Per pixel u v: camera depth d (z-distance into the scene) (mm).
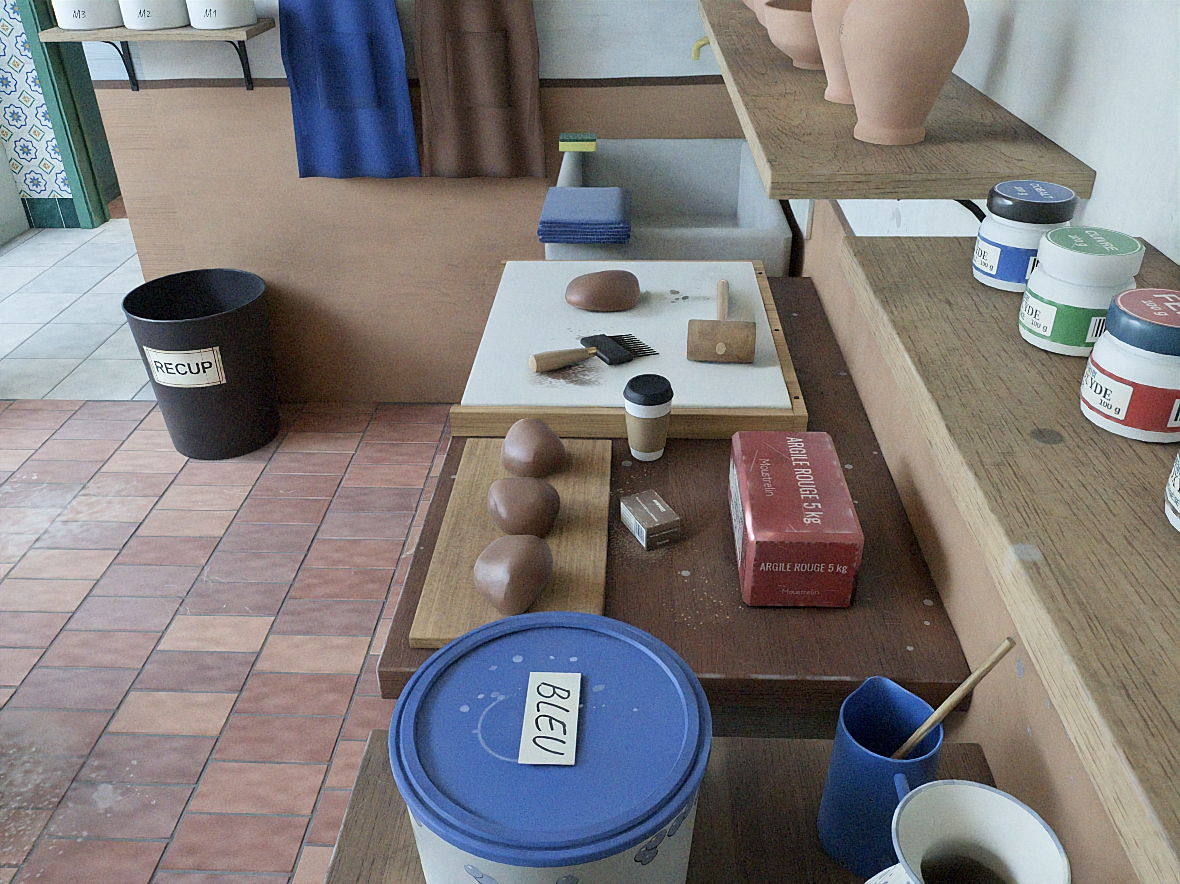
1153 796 268
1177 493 367
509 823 652
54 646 2181
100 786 1847
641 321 1605
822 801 845
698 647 1007
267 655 2148
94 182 4656
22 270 4208
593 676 768
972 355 504
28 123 4432
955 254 630
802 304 1771
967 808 611
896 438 1262
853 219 1525
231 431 2811
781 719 1076
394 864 839
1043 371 487
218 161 2765
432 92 2592
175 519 2598
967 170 725
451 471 1303
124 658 2145
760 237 1937
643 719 729
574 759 693
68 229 4672
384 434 2968
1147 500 390
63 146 4470
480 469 1276
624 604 1067
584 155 2584
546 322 1607
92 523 2586
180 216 2853
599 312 1639
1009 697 877
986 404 459
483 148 2663
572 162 2392
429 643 1006
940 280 592
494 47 2514
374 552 2462
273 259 2909
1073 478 404
